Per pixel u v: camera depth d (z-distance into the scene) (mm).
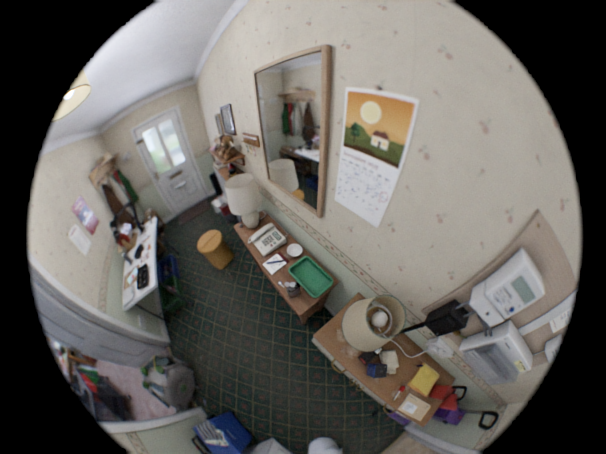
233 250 2036
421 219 355
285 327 1406
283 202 1017
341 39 177
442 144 210
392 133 292
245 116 782
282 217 1171
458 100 119
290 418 769
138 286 814
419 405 333
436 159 242
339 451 381
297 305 831
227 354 1174
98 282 489
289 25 192
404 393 414
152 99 978
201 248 1556
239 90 651
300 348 1265
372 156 378
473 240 237
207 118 1578
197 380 912
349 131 383
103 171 765
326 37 191
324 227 785
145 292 831
